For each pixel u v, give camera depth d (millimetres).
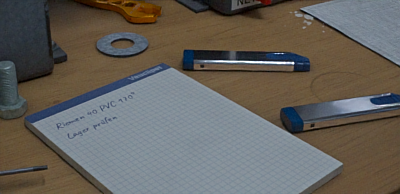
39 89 569
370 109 531
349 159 486
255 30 687
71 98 556
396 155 491
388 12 732
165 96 547
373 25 699
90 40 658
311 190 448
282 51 644
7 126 515
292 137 496
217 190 438
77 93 564
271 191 438
